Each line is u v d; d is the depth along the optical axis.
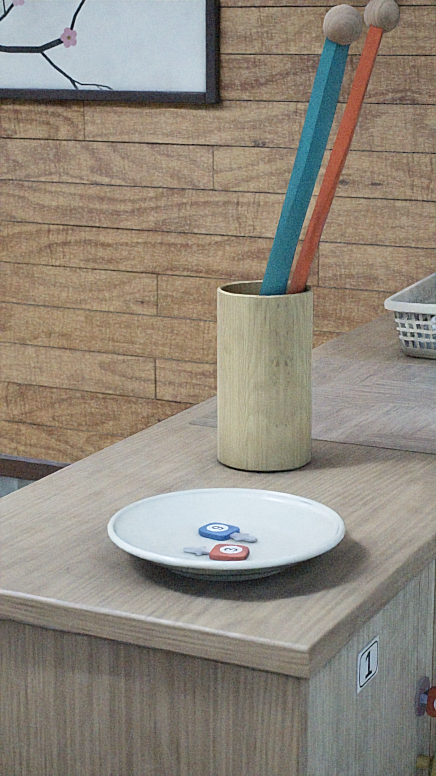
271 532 1.265
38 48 2.529
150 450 1.542
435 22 2.235
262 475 1.456
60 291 2.621
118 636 1.123
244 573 1.150
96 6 2.465
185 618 1.106
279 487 1.419
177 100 2.426
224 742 1.113
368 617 1.156
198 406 1.719
